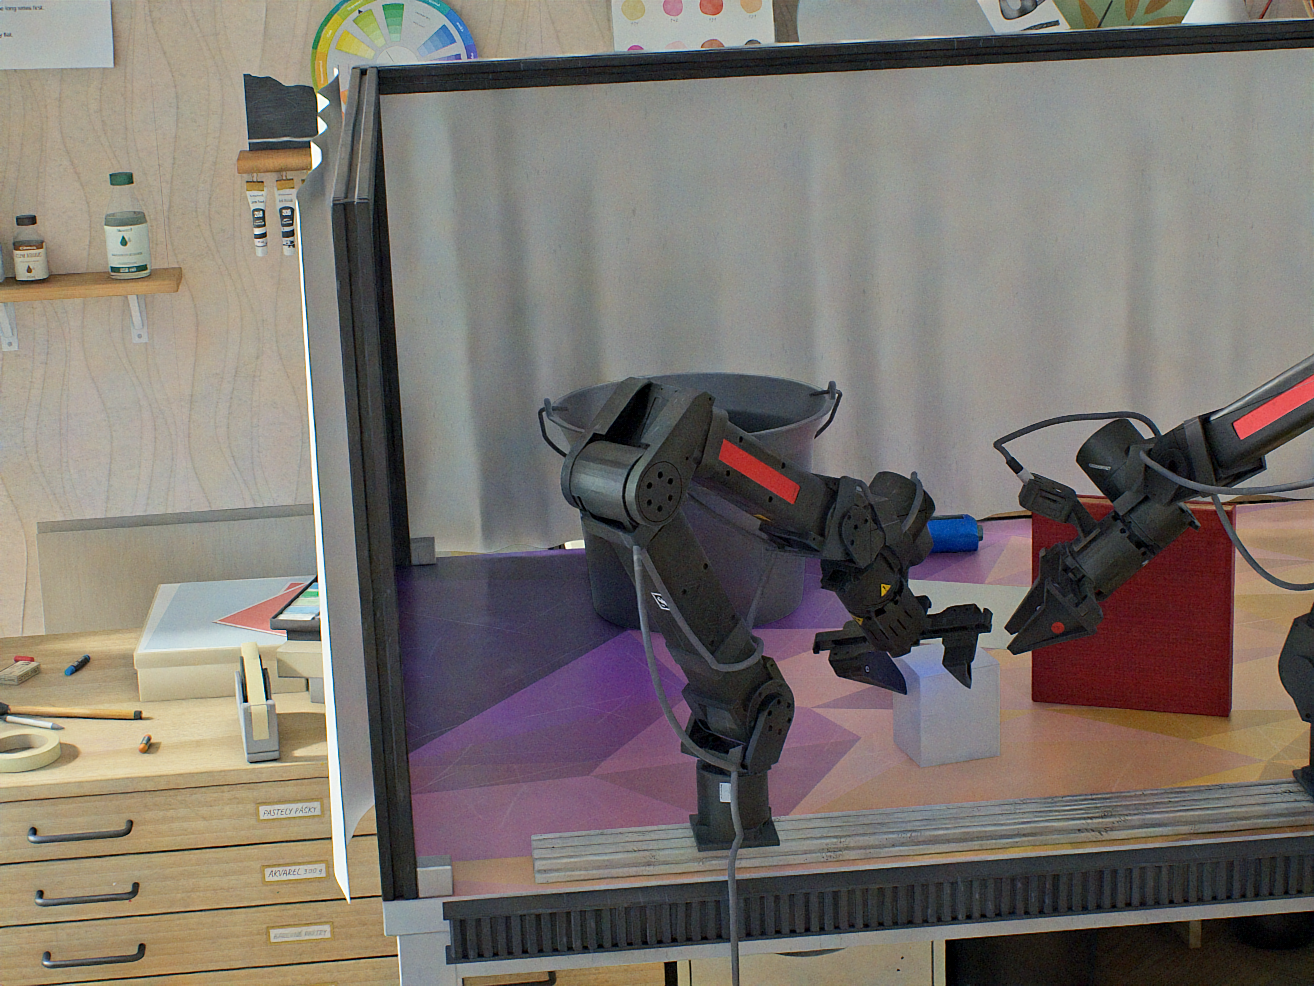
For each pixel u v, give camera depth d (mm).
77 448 3881
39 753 3281
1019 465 2354
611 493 2016
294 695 3510
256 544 3917
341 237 2005
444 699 2625
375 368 2035
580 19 3794
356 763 2318
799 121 3026
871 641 2319
